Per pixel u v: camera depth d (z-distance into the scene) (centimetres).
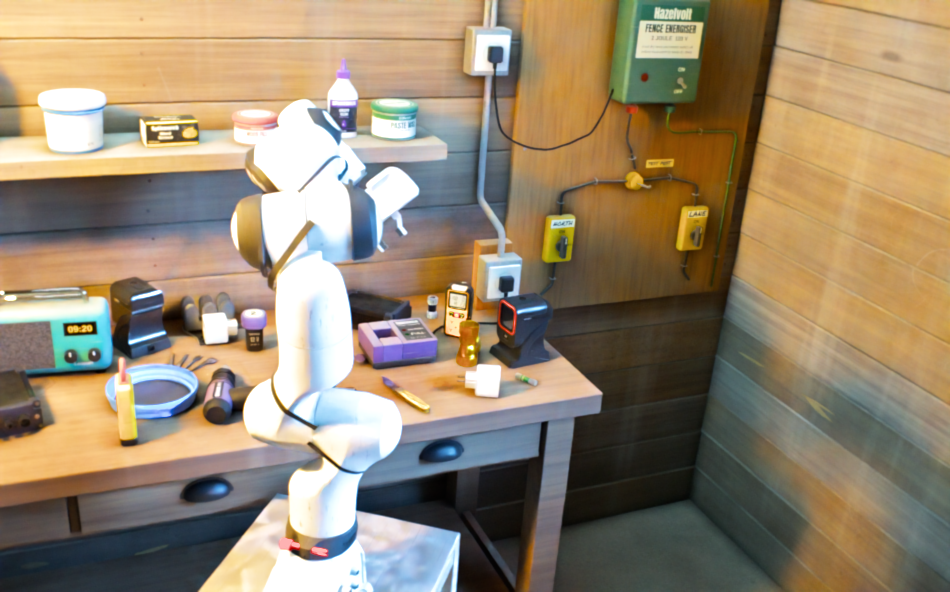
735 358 301.8
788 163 271.1
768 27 268.1
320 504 156.5
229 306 223.5
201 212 224.0
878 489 251.6
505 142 249.2
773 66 272.7
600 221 268.7
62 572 237.7
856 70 244.5
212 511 191.0
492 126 245.8
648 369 300.7
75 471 170.3
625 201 269.4
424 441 205.4
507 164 251.9
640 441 312.3
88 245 216.3
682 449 321.3
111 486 173.7
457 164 246.0
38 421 181.0
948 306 225.8
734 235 293.2
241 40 212.5
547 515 227.2
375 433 150.7
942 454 231.2
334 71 223.6
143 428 185.2
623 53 243.9
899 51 231.4
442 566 176.5
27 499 168.0
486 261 239.0
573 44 243.7
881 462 249.8
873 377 249.6
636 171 266.9
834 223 257.1
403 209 245.1
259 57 215.4
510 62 240.7
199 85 212.5
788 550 287.3
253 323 214.6
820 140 258.9
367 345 216.3
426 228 249.7
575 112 251.7
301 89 222.2
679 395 310.7
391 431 152.2
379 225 143.2
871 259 246.5
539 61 241.8
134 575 239.2
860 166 246.7
